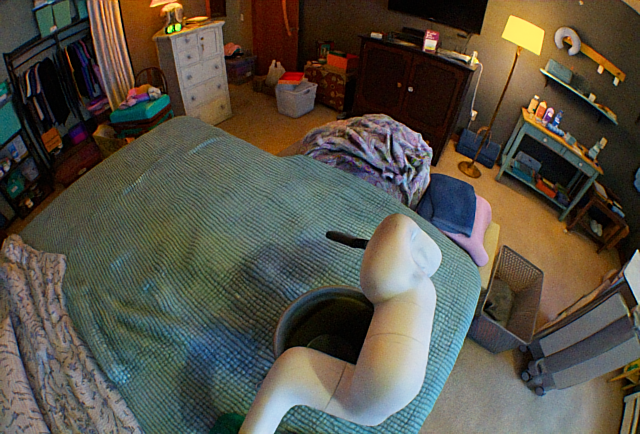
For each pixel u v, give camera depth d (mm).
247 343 615
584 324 645
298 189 1009
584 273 1480
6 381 200
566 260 1584
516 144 1871
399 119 2204
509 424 818
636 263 535
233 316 657
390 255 314
